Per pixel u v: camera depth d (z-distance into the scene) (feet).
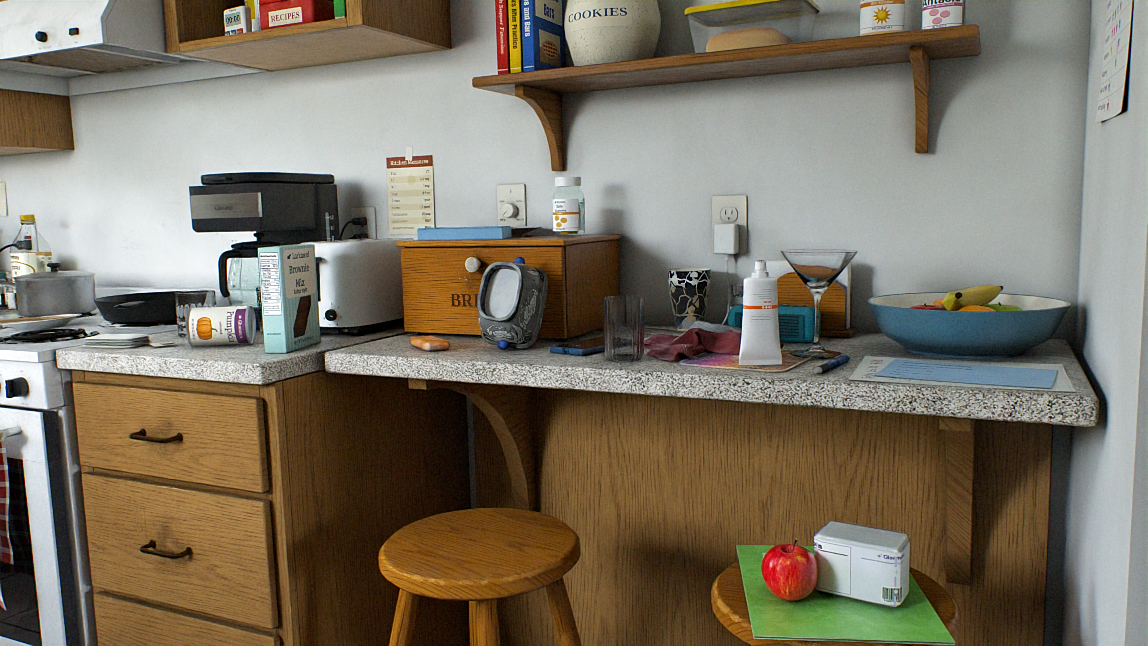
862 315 5.401
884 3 4.769
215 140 7.560
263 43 6.034
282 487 5.017
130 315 6.653
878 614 3.749
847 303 5.235
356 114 6.878
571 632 4.861
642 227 5.956
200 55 6.408
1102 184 3.908
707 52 4.970
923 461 5.219
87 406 5.577
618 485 6.122
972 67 4.974
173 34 6.241
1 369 5.739
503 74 5.547
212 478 5.159
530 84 5.584
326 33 5.762
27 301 7.286
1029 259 4.967
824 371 4.121
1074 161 4.814
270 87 7.222
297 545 5.139
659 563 6.058
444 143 6.559
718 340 4.800
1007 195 4.976
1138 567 2.850
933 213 5.155
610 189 6.024
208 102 7.541
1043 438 4.924
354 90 6.858
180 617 5.436
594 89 5.896
